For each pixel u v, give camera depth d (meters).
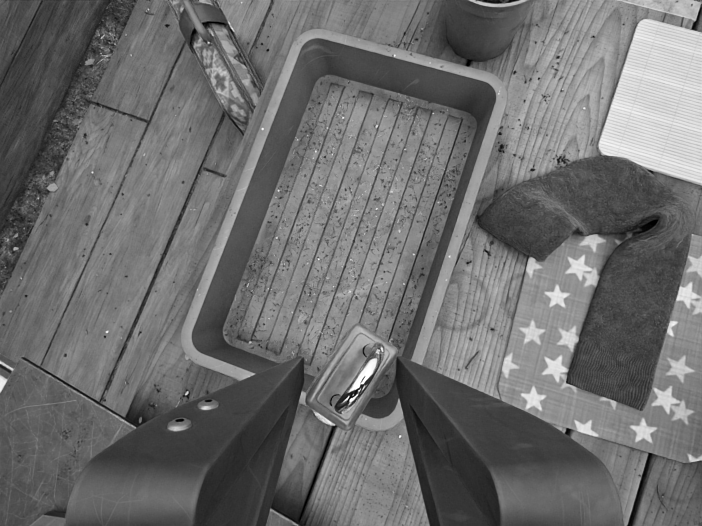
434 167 0.482
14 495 0.428
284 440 0.119
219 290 0.452
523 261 0.463
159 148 1.400
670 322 0.440
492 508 0.067
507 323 0.456
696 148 0.460
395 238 0.477
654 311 0.436
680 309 0.441
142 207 1.377
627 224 0.440
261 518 0.100
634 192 0.456
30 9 1.256
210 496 0.069
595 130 0.476
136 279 1.345
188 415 0.087
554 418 0.437
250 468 0.107
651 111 0.470
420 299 0.465
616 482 0.426
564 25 0.496
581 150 0.475
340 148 0.495
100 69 1.464
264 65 1.411
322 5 0.527
